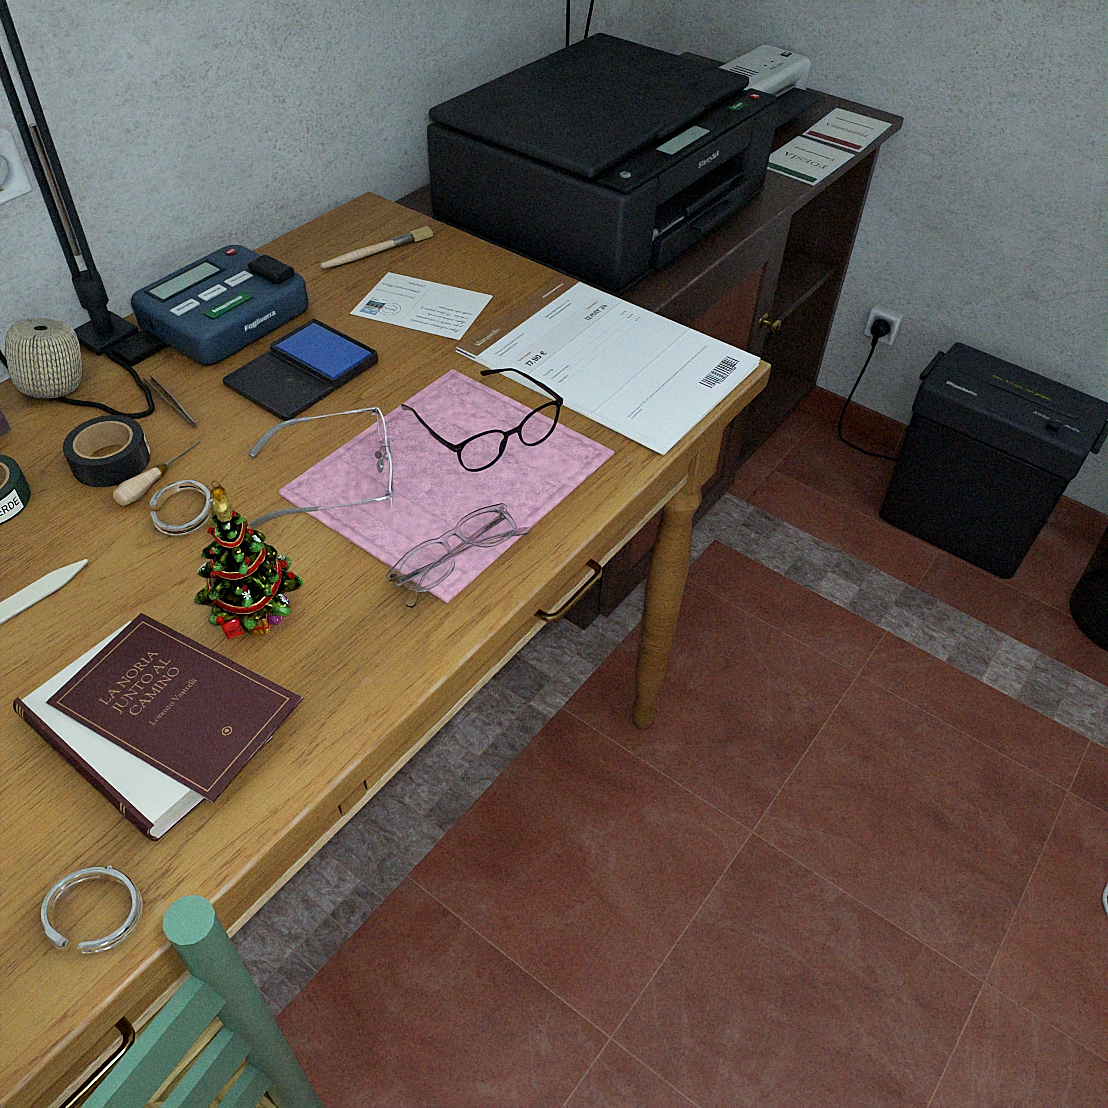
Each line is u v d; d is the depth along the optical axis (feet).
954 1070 4.317
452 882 4.874
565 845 5.031
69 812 2.397
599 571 3.363
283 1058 2.485
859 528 6.695
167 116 3.727
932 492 6.334
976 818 5.195
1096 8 4.882
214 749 2.455
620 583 5.631
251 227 4.321
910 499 6.481
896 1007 4.506
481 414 3.495
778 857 5.016
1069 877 4.971
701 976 4.587
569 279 4.118
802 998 4.526
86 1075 2.397
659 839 5.068
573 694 5.682
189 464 3.288
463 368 3.701
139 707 2.533
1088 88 5.122
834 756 5.441
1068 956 4.685
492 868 4.932
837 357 7.144
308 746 2.552
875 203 6.266
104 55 3.409
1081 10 4.929
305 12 4.007
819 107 5.847
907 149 5.931
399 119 4.739
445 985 4.525
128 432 3.272
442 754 5.380
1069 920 4.811
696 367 3.713
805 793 5.276
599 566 3.380
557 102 4.396
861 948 4.696
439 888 4.850
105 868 2.260
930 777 5.363
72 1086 2.367
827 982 4.580
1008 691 5.780
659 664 5.030
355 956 4.604
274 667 2.722
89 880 2.278
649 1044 4.370
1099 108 5.146
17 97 3.089
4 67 3.008
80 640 2.765
